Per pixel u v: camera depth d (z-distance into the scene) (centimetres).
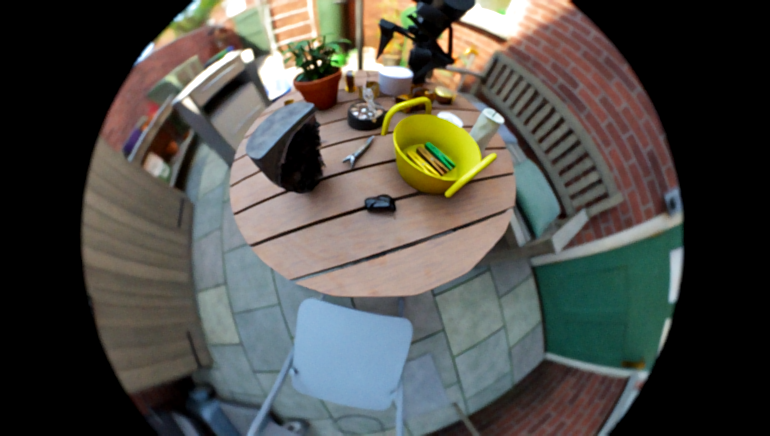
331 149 30.1
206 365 56.8
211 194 101.4
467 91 100.0
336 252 25.2
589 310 46.7
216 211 97.9
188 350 48.0
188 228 87.4
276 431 18.3
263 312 83.8
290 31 98.5
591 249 47.4
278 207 26.5
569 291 66.3
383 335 45.9
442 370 81.1
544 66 30.9
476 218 28.1
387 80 31.7
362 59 60.8
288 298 87.8
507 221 28.5
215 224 95.2
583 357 40.5
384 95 36.3
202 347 63.1
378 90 34.2
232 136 71.4
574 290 61.9
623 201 22.0
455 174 29.8
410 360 82.3
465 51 65.8
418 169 21.7
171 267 60.5
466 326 89.1
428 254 25.9
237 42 117.0
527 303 93.8
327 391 39.2
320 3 59.2
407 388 76.3
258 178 27.8
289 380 73.0
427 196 28.5
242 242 93.8
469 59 73.2
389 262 25.3
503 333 87.9
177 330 46.8
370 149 30.5
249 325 80.2
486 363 82.0
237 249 92.2
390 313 89.7
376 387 40.8
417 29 14.4
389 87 33.6
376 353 44.2
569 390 31.1
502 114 82.8
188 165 109.5
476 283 96.4
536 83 41.8
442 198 28.6
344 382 40.7
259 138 13.8
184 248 79.2
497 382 77.0
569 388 32.6
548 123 50.2
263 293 86.9
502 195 30.0
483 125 23.3
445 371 80.9
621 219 25.0
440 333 87.7
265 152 13.3
